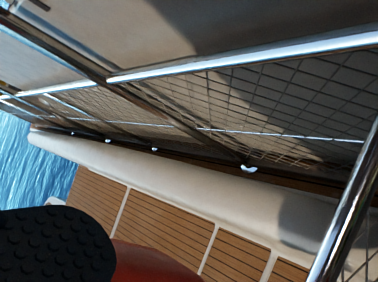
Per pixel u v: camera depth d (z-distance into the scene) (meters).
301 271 1.230
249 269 1.711
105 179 3.859
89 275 0.082
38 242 0.080
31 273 0.075
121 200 3.446
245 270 1.729
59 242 0.084
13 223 0.079
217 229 1.959
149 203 3.026
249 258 1.727
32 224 0.083
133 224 3.157
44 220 0.085
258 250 1.695
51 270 0.077
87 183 4.244
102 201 3.788
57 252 0.082
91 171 4.232
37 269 0.076
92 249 0.088
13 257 0.075
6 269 0.071
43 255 0.078
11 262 0.074
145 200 3.089
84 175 4.383
